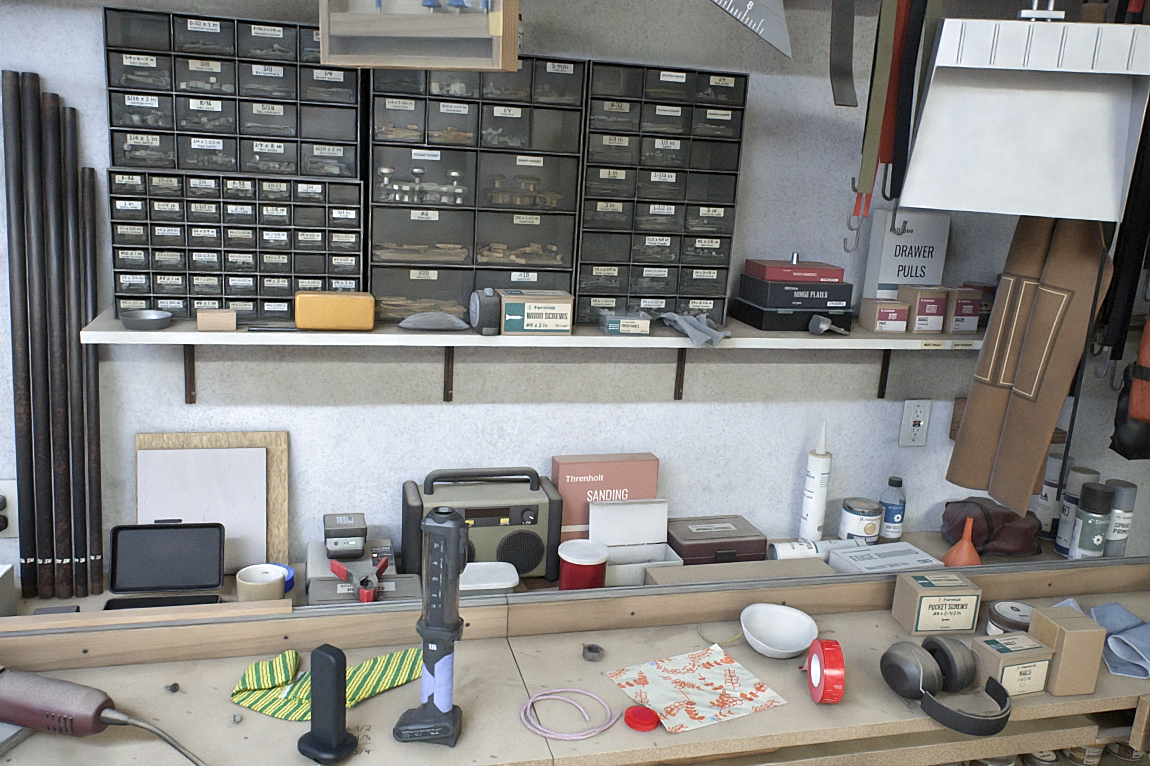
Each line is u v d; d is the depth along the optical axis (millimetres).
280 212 1677
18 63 1655
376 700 1497
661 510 2023
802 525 2196
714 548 2004
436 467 2023
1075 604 1912
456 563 1330
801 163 2067
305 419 1929
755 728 1488
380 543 1934
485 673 1593
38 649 1508
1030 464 1721
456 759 1368
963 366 2297
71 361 1712
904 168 1547
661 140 1809
